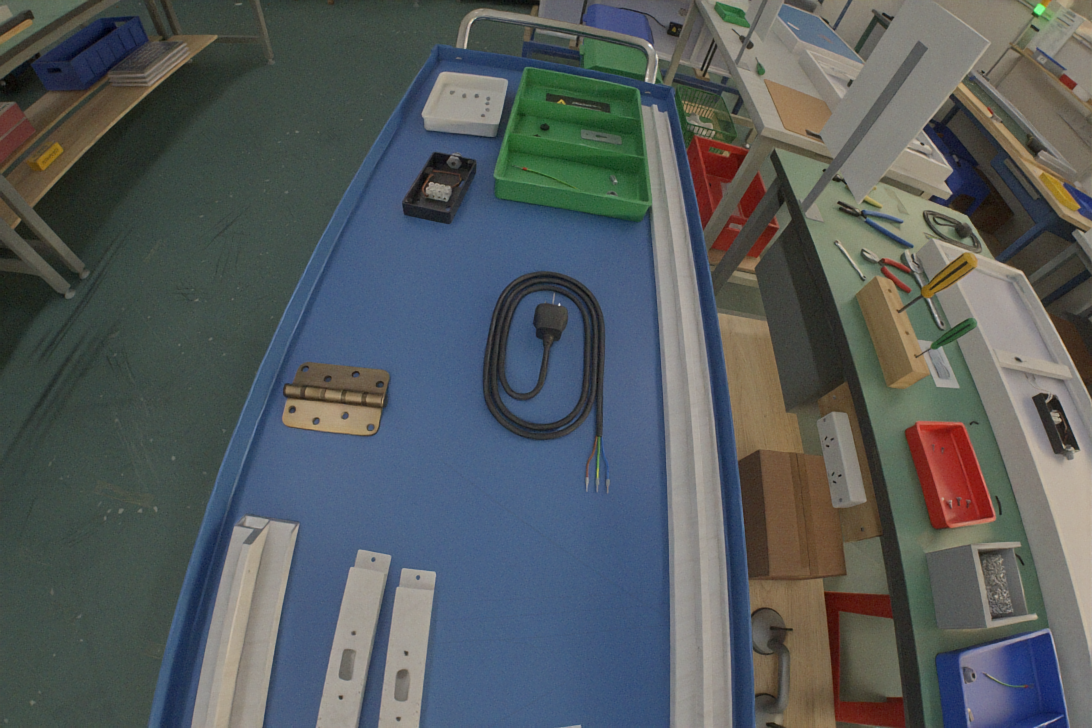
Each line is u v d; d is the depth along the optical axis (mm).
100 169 1540
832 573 872
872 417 603
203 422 1124
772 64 1310
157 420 1092
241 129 1808
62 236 1328
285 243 1507
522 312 514
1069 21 1709
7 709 609
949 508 539
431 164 611
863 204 926
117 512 938
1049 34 1849
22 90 1762
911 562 490
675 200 674
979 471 552
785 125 1049
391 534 365
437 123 654
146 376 1148
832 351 868
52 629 743
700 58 2241
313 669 294
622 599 370
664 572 389
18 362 1052
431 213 553
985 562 475
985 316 769
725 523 423
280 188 1646
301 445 388
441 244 546
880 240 860
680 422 460
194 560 294
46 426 988
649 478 436
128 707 715
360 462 392
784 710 849
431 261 529
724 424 466
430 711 296
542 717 308
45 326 1137
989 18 2319
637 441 455
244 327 1305
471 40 2606
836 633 978
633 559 391
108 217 1417
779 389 1332
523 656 332
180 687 260
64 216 1377
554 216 608
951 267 549
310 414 401
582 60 1659
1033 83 2055
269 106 1931
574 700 319
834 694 899
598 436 446
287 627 306
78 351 1128
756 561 911
